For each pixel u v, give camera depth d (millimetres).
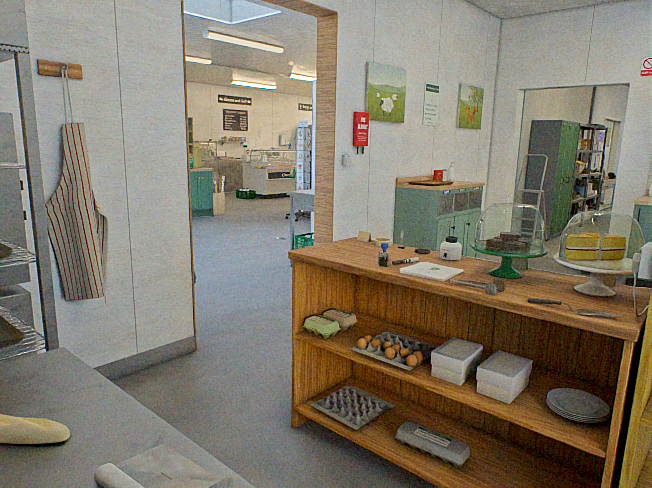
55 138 2394
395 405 2370
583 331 1834
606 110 10610
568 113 8588
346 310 2542
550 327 1914
